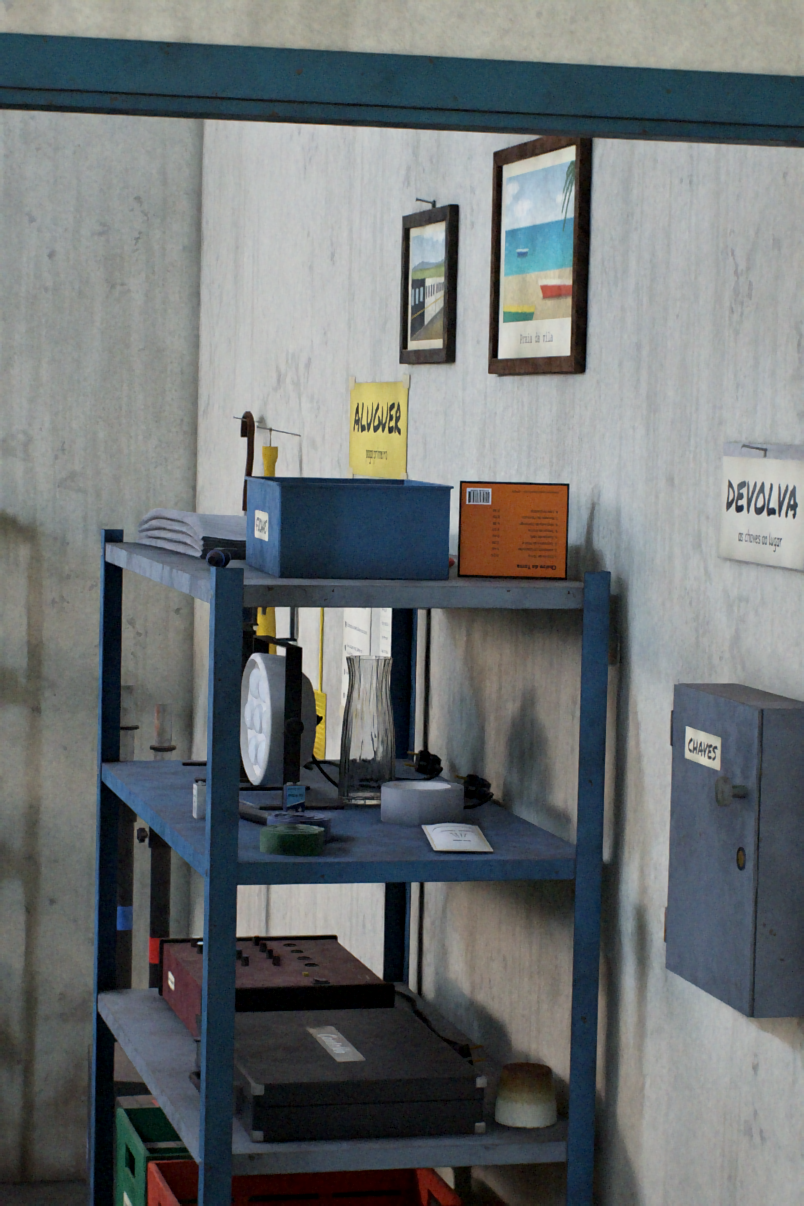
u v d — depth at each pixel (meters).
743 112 2.272
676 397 3.366
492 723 4.133
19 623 6.520
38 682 6.540
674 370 3.374
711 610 3.245
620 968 3.555
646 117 2.253
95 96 2.153
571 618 3.764
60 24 2.142
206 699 6.445
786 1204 3.011
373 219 4.883
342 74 2.192
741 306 3.159
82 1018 6.621
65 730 6.563
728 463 3.183
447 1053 3.725
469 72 2.216
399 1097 3.575
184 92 2.164
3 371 6.469
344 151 5.105
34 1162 6.619
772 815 2.905
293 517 3.565
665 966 3.165
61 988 6.605
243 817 3.817
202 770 4.320
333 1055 3.696
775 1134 3.043
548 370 3.818
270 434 5.445
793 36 2.281
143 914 6.638
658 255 3.433
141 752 6.609
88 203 6.488
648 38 2.253
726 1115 3.187
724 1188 3.192
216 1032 3.461
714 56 2.267
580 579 3.727
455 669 4.336
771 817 2.905
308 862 3.477
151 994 4.408
